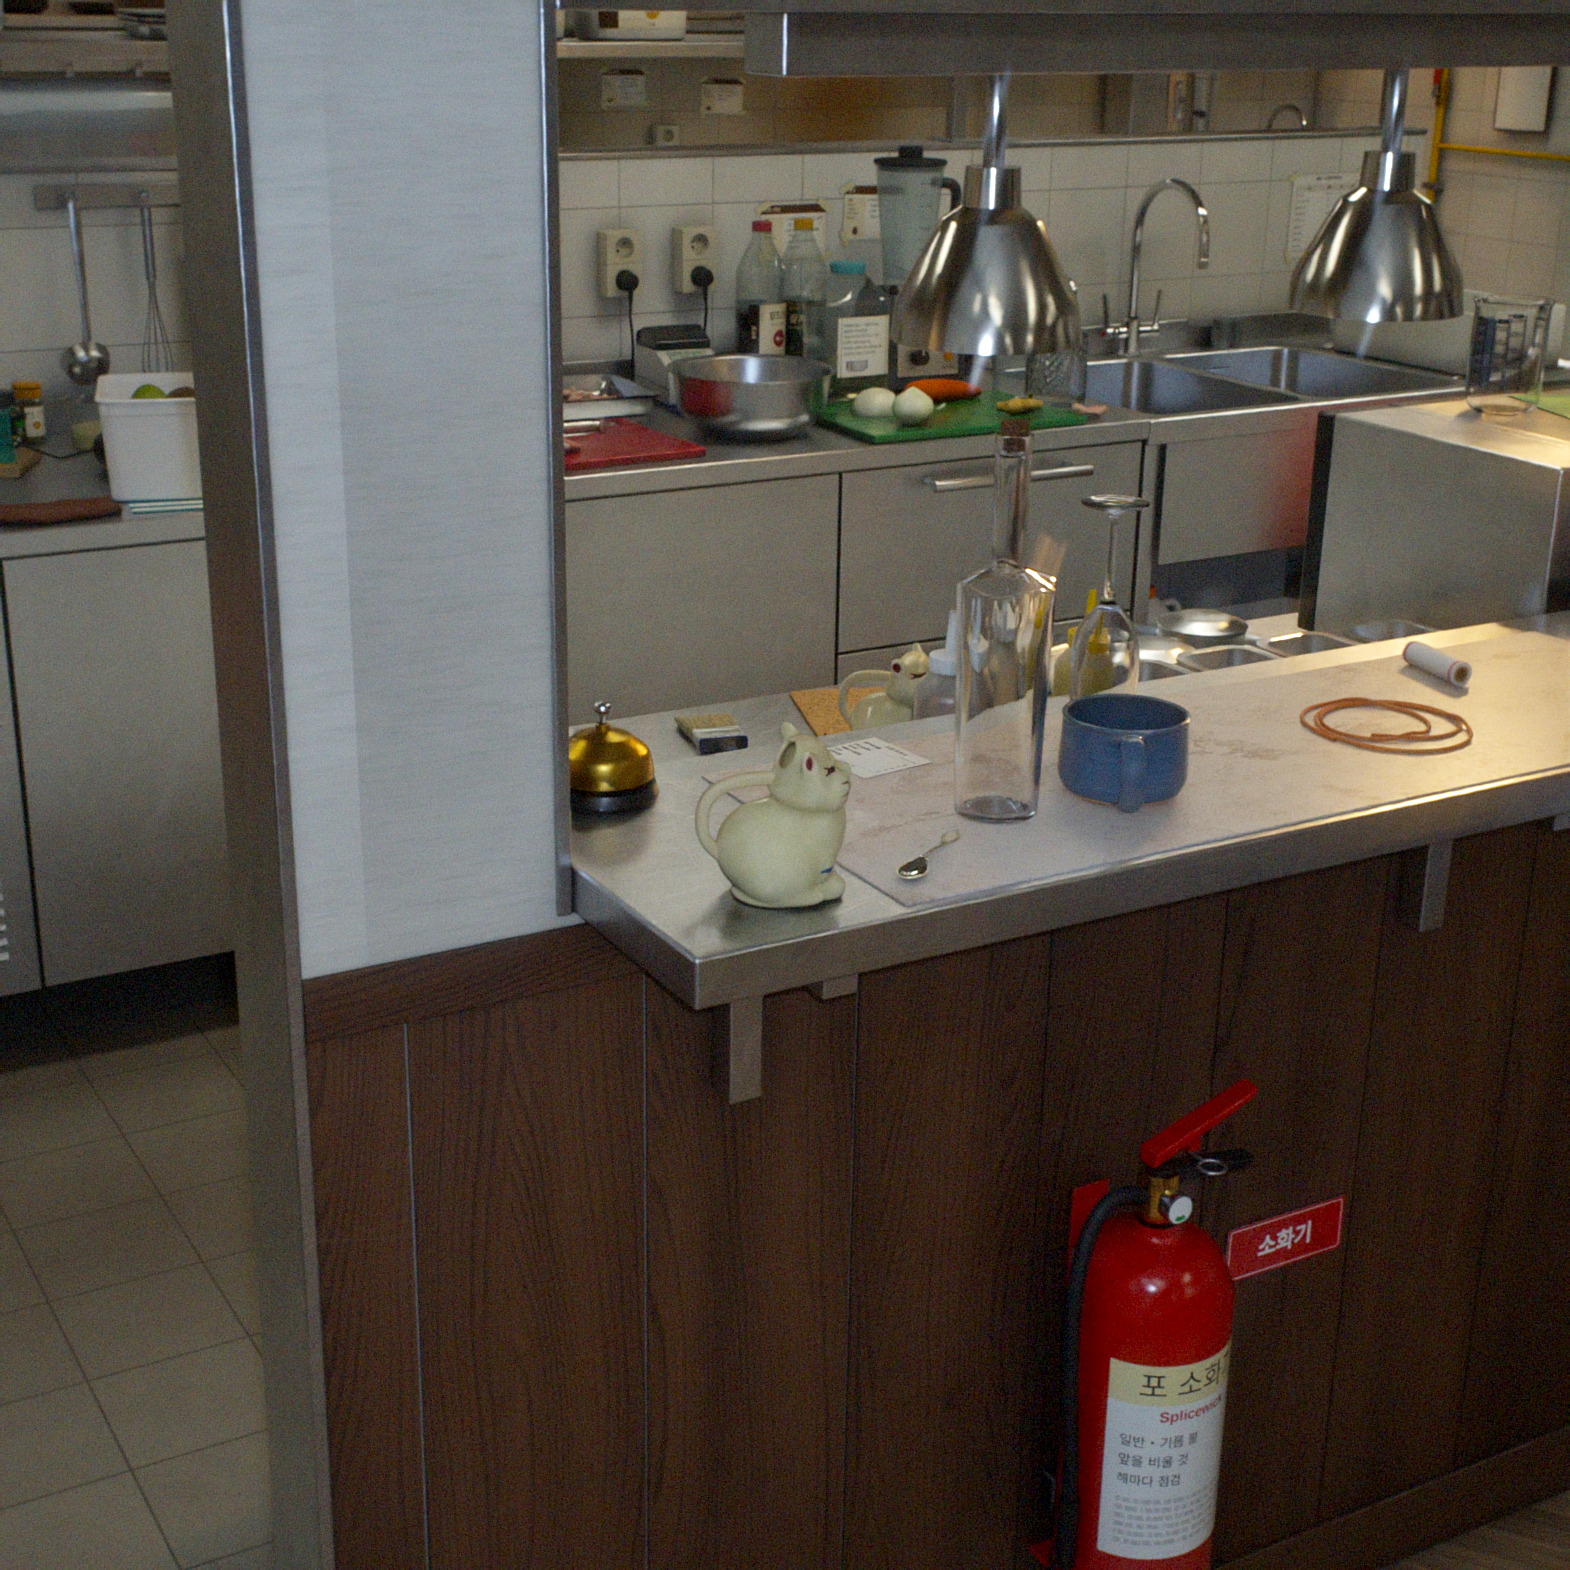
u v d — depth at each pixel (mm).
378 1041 1700
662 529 3825
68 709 3414
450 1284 1799
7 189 3799
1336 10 1849
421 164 1515
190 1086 3542
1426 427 2703
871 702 2410
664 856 1753
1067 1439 2044
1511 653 2307
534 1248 1829
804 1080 1916
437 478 1587
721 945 1596
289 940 1632
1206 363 5044
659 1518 1982
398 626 1606
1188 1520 2069
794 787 1632
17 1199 3217
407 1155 1743
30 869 3485
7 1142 3369
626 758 1837
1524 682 2214
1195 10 1781
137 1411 2756
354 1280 1753
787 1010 1884
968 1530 2182
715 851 1663
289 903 1624
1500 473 2568
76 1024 3741
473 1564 1894
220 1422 2737
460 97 1514
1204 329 5124
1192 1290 1996
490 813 1687
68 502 3417
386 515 1576
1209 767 1963
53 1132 3399
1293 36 1890
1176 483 4359
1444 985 2291
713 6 1580
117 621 3411
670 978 1612
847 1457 2073
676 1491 1982
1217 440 4377
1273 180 5115
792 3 1609
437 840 1672
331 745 1607
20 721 3384
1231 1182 2221
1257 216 5123
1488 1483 2576
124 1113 3457
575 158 4272
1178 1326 1991
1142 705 1922
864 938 1642
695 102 7149
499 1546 1902
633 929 1654
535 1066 1777
